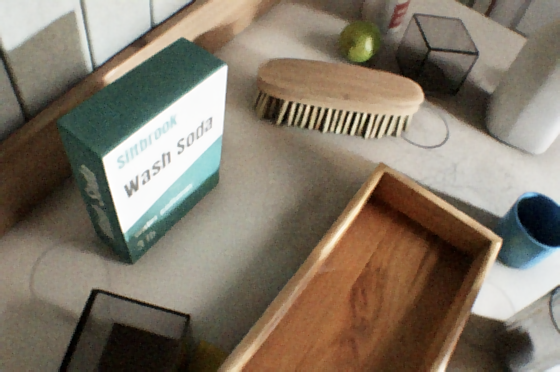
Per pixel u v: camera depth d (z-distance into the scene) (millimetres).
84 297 408
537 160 606
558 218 488
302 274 400
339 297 437
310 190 518
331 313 426
